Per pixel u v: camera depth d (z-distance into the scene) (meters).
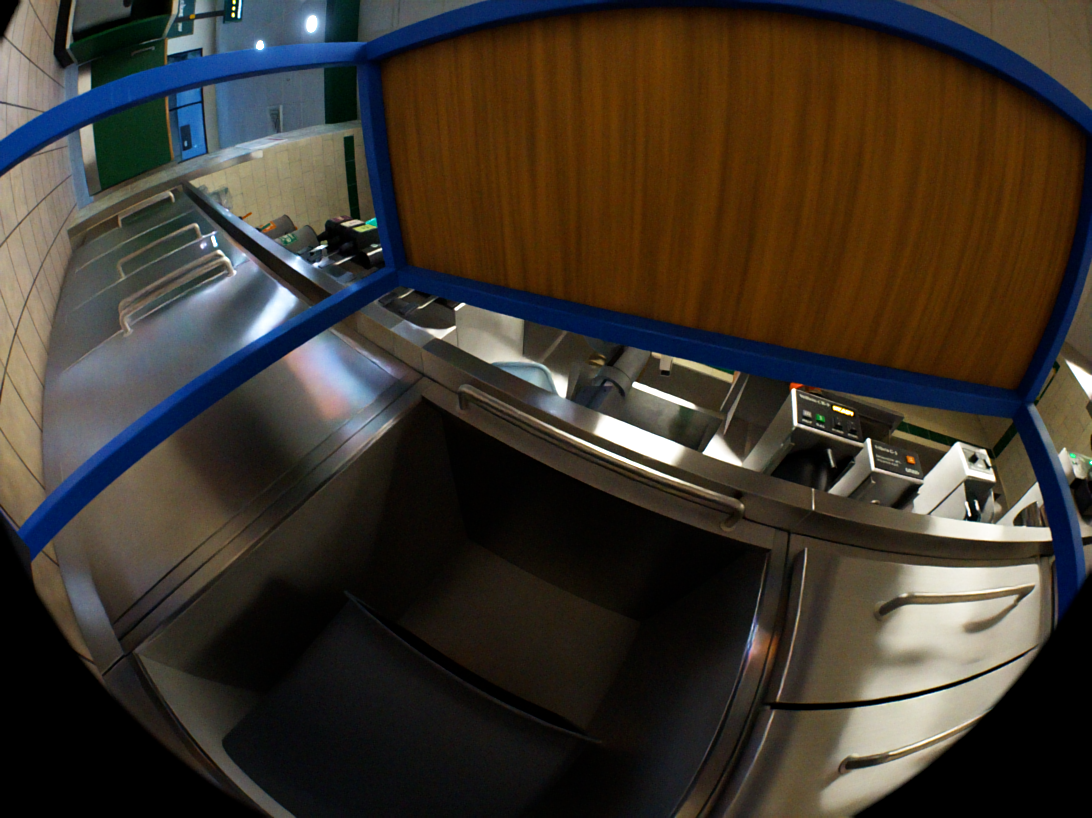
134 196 1.099
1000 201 0.162
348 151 2.537
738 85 0.264
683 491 0.391
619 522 0.524
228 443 0.379
